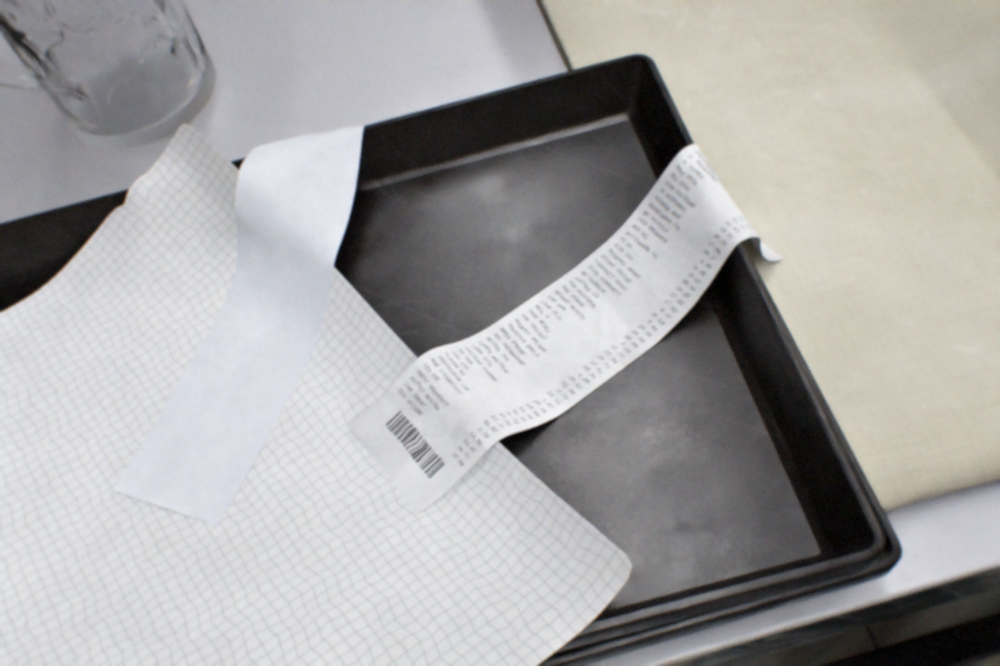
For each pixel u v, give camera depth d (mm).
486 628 317
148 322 440
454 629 319
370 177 465
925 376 394
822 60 503
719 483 361
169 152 440
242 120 550
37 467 404
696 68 513
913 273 428
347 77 557
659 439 374
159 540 376
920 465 367
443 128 452
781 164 471
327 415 401
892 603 374
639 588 345
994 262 425
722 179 471
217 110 557
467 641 314
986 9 506
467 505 363
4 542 380
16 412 420
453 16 572
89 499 393
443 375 387
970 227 436
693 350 393
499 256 433
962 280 422
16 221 445
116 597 359
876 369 402
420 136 453
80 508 391
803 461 352
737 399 378
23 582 368
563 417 385
